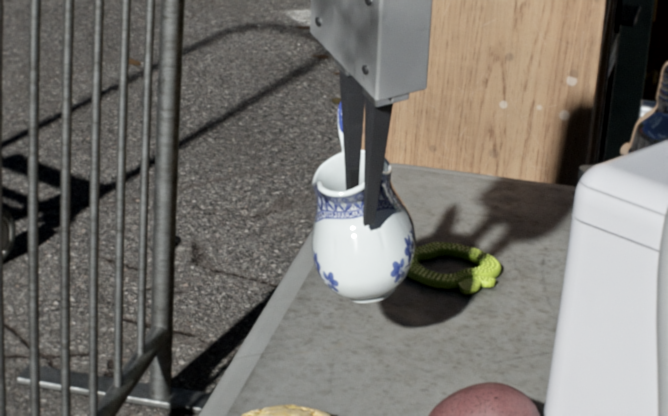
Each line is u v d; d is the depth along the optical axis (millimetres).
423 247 1425
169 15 2450
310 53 4801
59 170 3713
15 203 3498
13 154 3795
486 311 1325
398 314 1308
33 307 1992
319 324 1279
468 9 1756
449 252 1426
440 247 1427
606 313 1037
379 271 1122
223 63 4638
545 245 1471
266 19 5148
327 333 1265
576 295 1051
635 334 1024
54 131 3973
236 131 4066
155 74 4491
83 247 3295
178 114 2517
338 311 1305
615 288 1028
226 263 3272
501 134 1797
